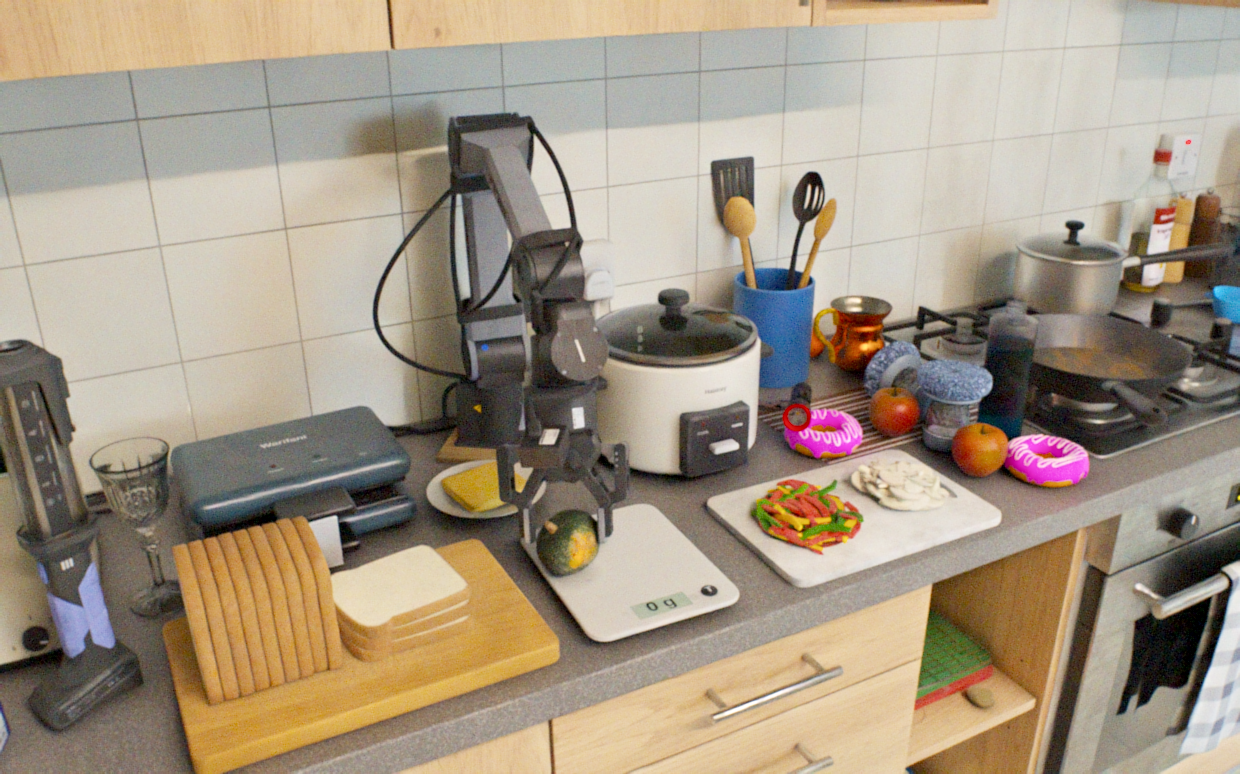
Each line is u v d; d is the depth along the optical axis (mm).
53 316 1213
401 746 901
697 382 1246
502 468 1081
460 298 1312
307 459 1169
